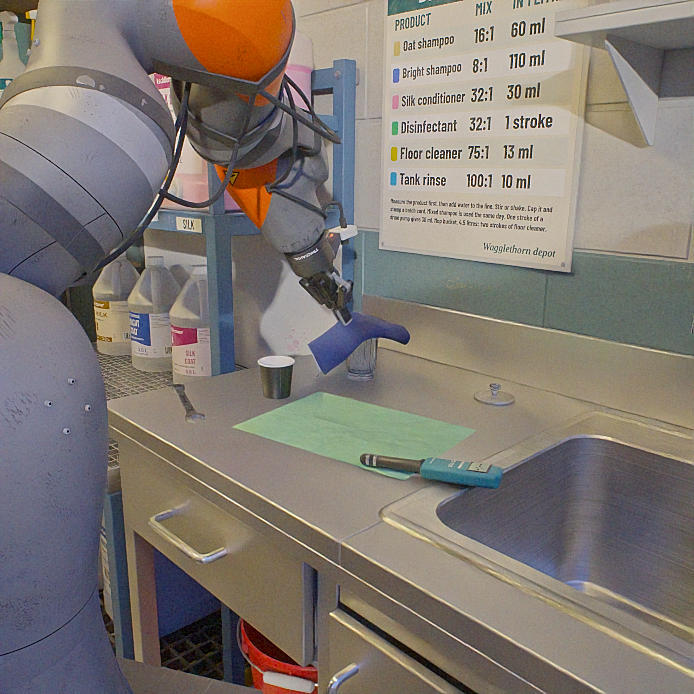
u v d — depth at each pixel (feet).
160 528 3.088
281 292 5.360
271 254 5.373
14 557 1.444
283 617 2.675
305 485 2.696
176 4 1.955
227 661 4.830
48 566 1.521
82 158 1.674
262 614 2.788
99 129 1.701
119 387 5.395
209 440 3.132
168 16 1.978
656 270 3.381
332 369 4.268
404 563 2.168
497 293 4.087
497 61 3.800
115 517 3.935
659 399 3.421
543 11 3.557
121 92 1.760
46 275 1.816
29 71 1.744
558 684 1.727
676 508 3.007
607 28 2.720
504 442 3.147
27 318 1.452
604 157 3.478
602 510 3.261
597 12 2.736
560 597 1.982
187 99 2.325
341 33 4.661
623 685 1.662
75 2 1.900
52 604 1.576
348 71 4.517
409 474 2.798
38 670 1.594
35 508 1.433
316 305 5.075
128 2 1.974
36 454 1.401
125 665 2.357
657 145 3.280
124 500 3.642
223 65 2.120
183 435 3.187
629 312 3.516
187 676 2.309
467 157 4.050
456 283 4.298
